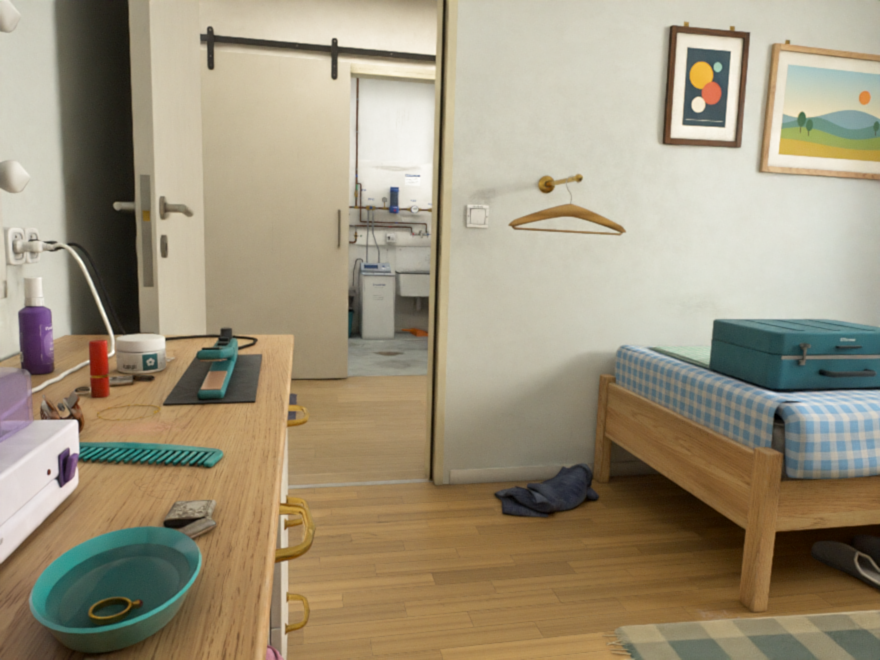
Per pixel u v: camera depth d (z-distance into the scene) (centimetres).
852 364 184.0
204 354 80.5
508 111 239.1
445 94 233.9
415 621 163.2
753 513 170.9
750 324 194.7
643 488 256.7
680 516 231.2
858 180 274.3
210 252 405.4
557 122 243.5
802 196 269.7
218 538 45.3
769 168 262.6
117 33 173.2
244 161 401.9
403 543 204.5
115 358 107.0
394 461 279.1
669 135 251.5
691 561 198.5
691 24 248.9
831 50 260.7
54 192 129.4
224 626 35.2
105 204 162.7
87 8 149.2
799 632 162.6
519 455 259.9
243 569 41.2
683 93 251.2
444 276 242.1
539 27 237.0
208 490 53.6
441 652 151.2
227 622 35.6
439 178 240.5
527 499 229.2
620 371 251.8
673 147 254.6
